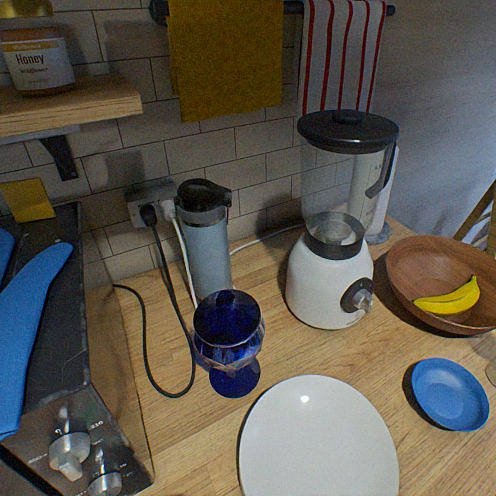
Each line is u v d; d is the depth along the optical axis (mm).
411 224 1238
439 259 676
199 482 367
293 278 553
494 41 987
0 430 189
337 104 655
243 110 549
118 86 385
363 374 487
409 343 533
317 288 515
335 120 429
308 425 403
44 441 232
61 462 223
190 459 388
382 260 723
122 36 482
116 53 489
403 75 839
